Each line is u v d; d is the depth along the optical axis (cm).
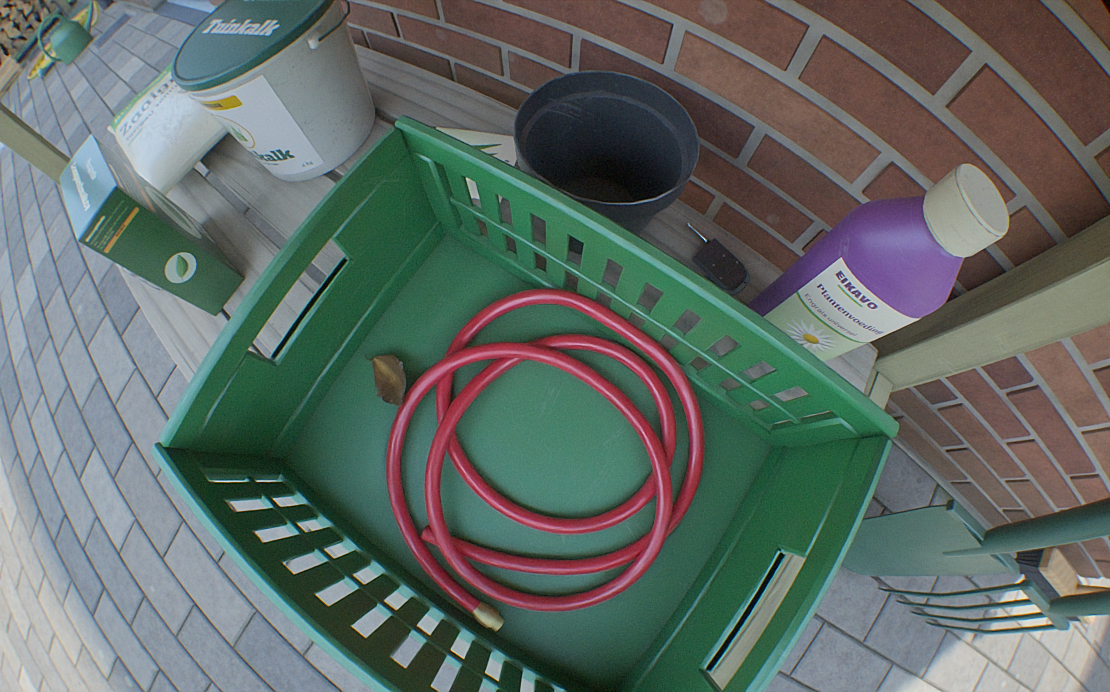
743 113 34.9
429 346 38.4
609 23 34.5
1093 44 7.7
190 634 50.4
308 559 55.2
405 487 35.2
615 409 36.8
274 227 43.7
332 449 36.0
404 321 39.0
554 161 40.1
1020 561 38.0
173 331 40.6
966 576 51.7
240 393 26.1
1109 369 18.9
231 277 40.0
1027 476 37.4
